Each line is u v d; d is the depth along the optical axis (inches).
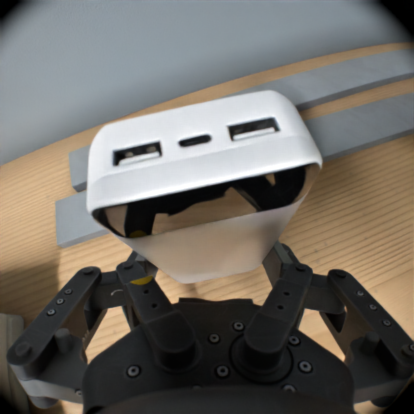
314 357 2.71
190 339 2.65
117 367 2.61
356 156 8.95
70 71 8.43
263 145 2.36
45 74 8.15
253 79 11.34
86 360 3.21
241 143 2.40
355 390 2.46
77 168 9.50
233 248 4.60
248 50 10.23
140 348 2.89
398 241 7.41
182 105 11.03
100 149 2.59
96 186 2.41
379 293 6.83
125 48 8.47
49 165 10.38
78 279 4.19
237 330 3.18
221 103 2.67
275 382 2.43
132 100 10.56
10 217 9.43
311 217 8.11
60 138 10.86
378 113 9.18
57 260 8.40
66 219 8.54
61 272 8.19
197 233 3.46
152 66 9.48
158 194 2.29
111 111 10.66
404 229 7.55
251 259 5.89
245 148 2.37
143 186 2.30
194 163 2.36
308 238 7.82
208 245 4.11
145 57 9.05
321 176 8.74
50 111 9.51
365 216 7.91
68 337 3.02
